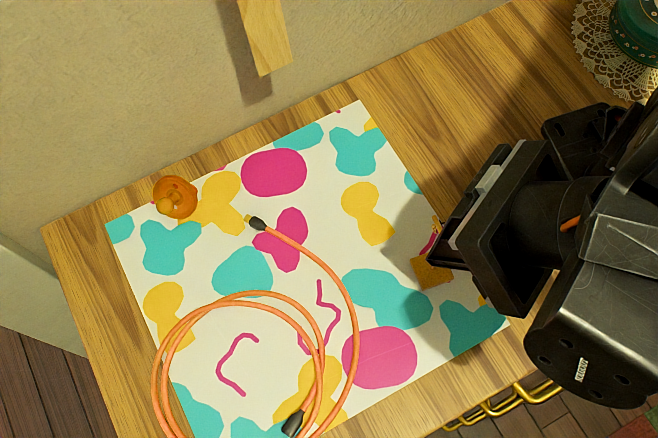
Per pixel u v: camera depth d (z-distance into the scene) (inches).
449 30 26.39
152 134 22.32
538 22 26.33
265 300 21.90
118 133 21.31
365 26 23.30
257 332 21.47
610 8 26.48
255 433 20.17
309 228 22.91
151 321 21.76
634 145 11.18
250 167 24.00
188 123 22.86
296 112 25.03
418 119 24.69
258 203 23.39
